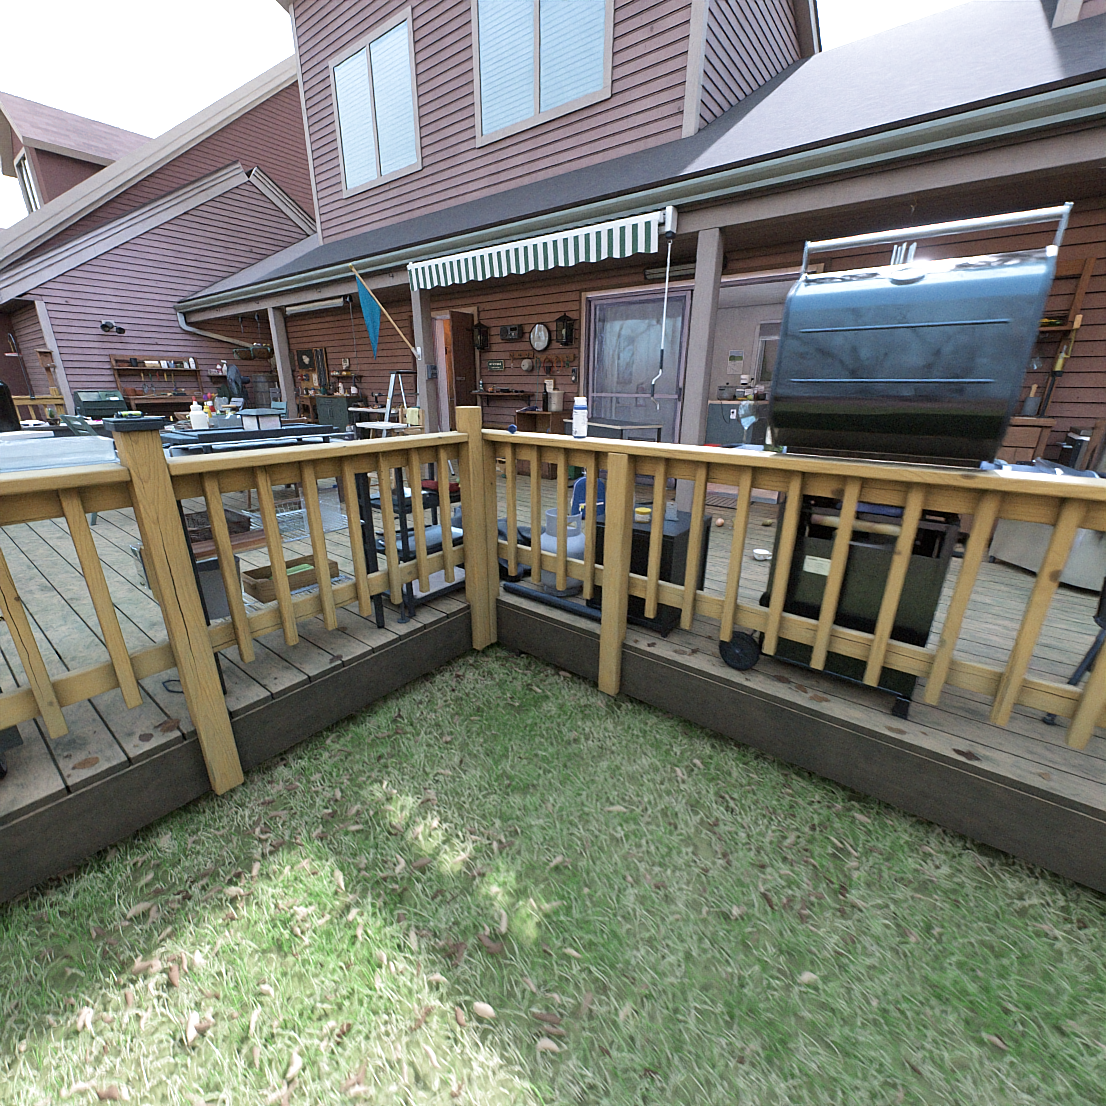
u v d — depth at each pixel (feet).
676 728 7.313
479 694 8.305
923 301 4.279
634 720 7.659
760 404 21.635
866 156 8.840
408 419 14.933
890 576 5.148
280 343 23.592
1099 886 4.746
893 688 5.812
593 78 15.443
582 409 6.955
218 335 30.314
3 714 4.429
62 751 5.236
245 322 31.574
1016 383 3.992
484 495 8.296
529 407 20.055
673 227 11.204
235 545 5.985
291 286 20.939
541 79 16.460
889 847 5.561
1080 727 4.534
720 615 6.557
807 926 4.717
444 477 7.731
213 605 6.617
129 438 4.507
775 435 5.412
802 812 6.027
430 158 20.083
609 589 7.201
